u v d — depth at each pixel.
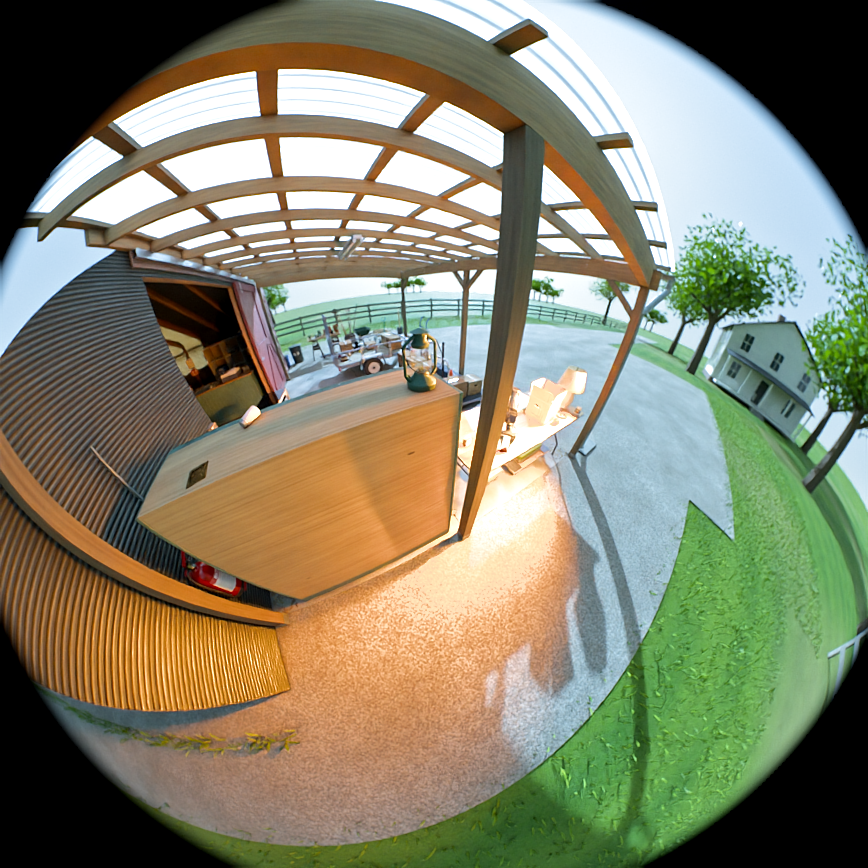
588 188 0.345
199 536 0.507
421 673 0.975
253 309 2.986
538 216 0.376
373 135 0.315
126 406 0.449
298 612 1.217
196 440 0.633
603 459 2.564
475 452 1.082
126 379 0.443
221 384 2.829
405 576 1.549
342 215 1.109
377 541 1.257
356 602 1.353
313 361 6.047
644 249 0.708
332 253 2.311
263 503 0.630
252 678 0.558
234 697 0.362
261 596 1.152
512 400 1.593
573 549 1.648
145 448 0.575
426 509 1.333
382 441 0.792
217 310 2.677
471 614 1.308
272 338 4.029
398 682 0.917
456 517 1.994
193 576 0.597
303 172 0.534
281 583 0.980
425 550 1.733
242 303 2.350
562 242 1.462
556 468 2.464
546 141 0.201
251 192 0.447
